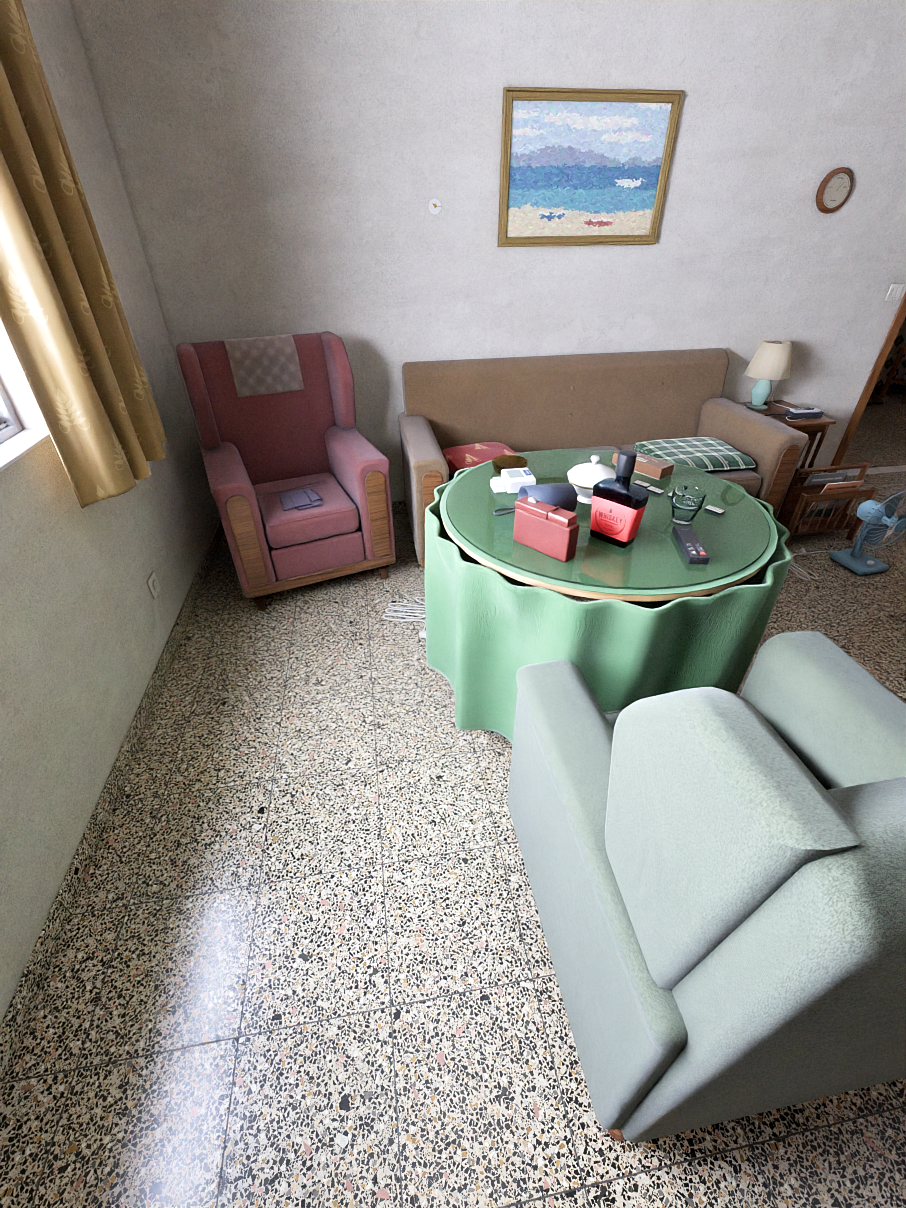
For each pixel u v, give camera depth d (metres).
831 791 0.488
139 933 1.303
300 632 2.270
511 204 2.409
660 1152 0.985
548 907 1.128
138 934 1.301
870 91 2.390
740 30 2.200
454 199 2.374
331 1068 1.089
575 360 2.754
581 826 0.863
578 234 2.520
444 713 1.882
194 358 2.136
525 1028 1.140
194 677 2.049
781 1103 0.906
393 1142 1.000
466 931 1.298
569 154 2.337
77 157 1.798
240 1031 1.141
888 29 2.275
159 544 2.141
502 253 2.525
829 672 1.137
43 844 1.279
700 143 2.401
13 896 1.166
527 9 2.064
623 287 2.697
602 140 2.327
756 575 1.528
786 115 2.392
